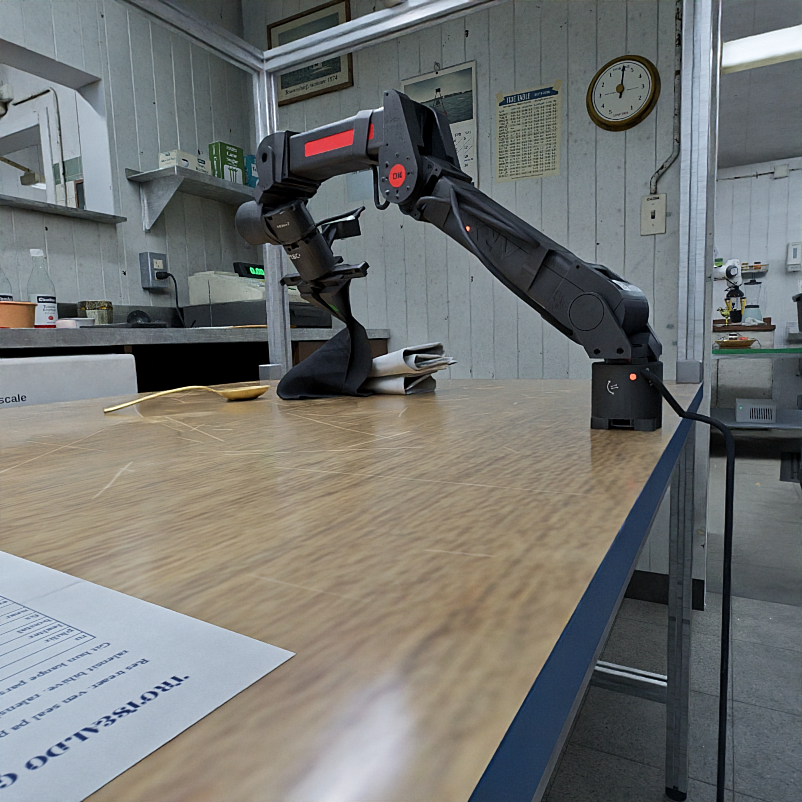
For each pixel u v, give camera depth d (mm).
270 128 1347
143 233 1978
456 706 135
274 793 111
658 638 1625
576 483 334
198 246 2184
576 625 184
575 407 679
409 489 332
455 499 309
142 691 145
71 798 111
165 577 217
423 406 740
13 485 375
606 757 1176
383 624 175
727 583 509
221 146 2068
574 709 229
